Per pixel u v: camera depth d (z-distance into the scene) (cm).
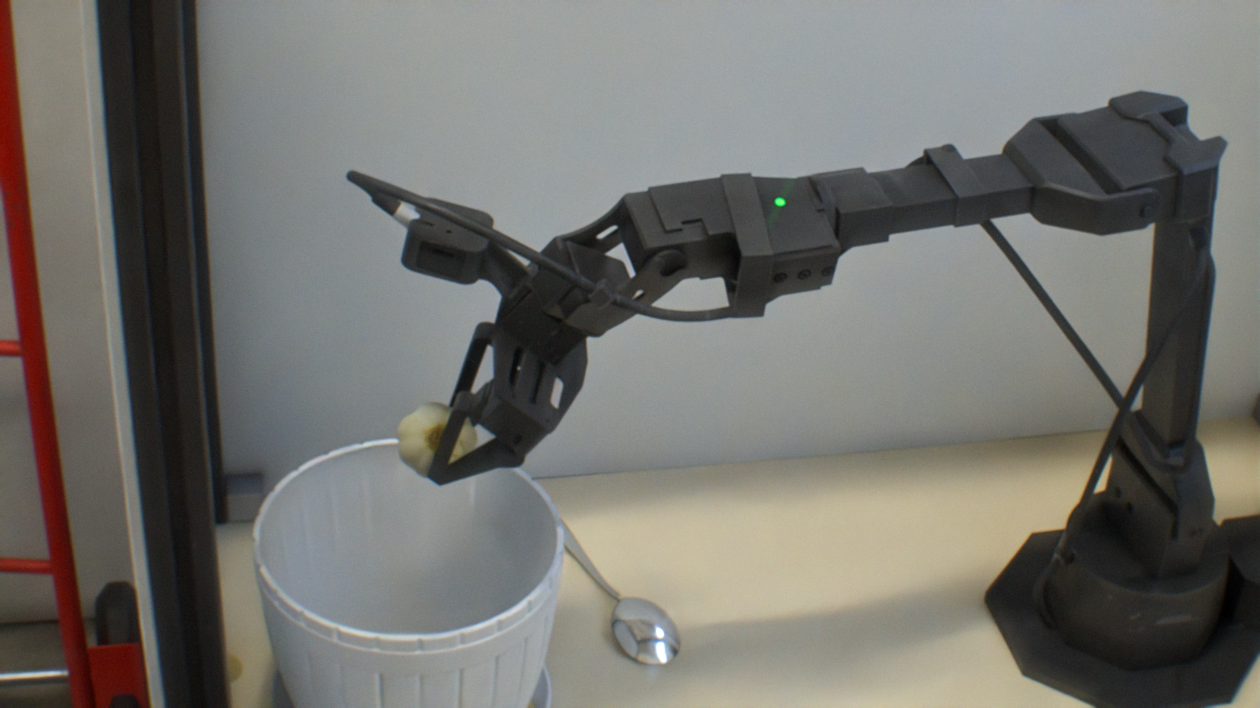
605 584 156.3
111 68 74.9
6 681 221.4
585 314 122.1
